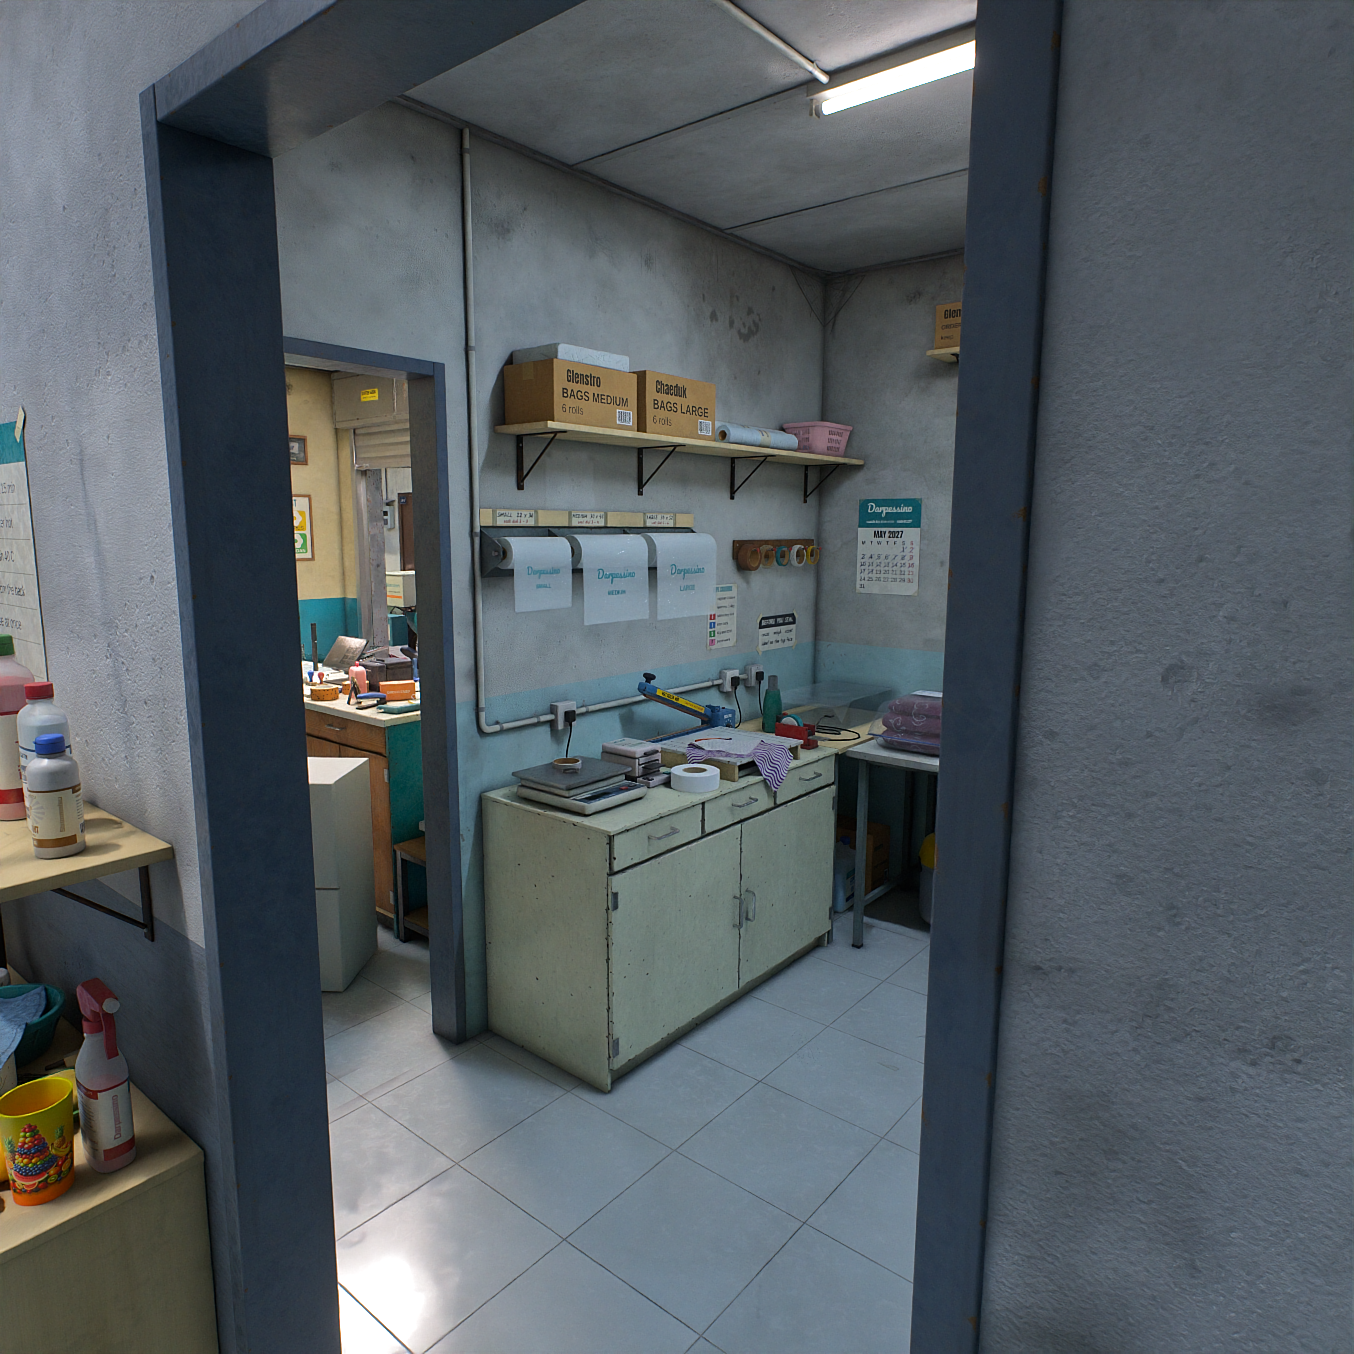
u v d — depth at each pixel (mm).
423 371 2570
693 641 3650
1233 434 393
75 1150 1226
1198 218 392
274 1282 1220
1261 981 410
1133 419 417
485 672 2854
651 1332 1875
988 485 457
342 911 3229
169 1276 1212
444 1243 2106
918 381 3907
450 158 2574
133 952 1318
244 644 1103
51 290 1228
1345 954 389
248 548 1096
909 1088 2698
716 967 3001
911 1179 2320
